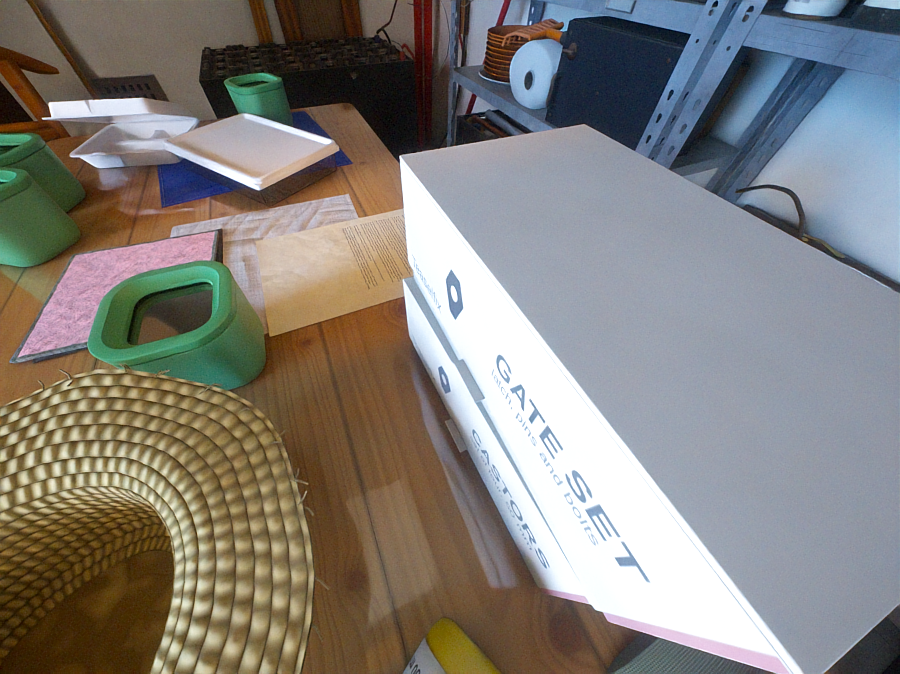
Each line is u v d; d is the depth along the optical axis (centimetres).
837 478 8.3
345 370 35.1
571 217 15.9
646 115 64.7
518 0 131.7
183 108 67.7
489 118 132.8
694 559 7.7
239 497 19.2
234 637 15.1
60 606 22.5
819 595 6.8
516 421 15.6
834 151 67.6
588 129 23.1
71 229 47.5
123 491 20.1
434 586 23.6
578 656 21.3
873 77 60.5
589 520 11.9
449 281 18.6
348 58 155.5
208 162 54.5
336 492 27.4
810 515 7.8
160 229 51.2
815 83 65.8
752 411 9.5
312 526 25.9
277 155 57.8
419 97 220.9
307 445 29.9
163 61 170.7
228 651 14.8
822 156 69.4
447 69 199.5
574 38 73.9
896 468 8.5
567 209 16.3
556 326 11.5
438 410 32.2
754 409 9.5
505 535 25.6
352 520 26.2
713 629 7.9
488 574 24.0
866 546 7.4
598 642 21.8
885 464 8.6
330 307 40.7
